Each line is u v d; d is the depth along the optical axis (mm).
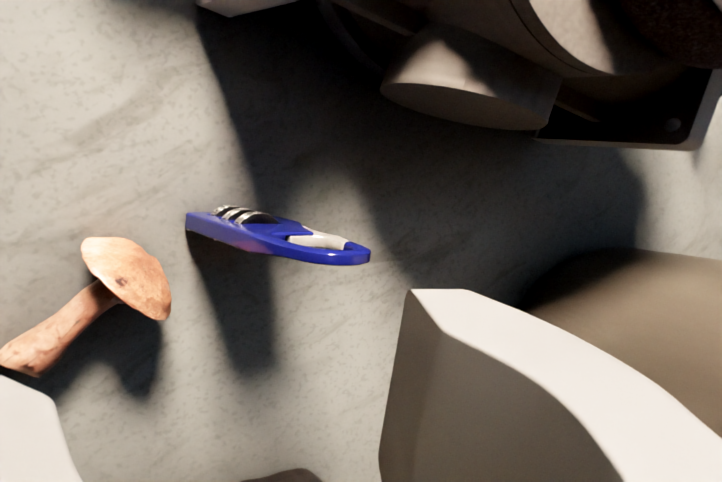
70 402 227
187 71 225
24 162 203
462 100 229
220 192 241
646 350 276
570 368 100
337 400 293
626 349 283
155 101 221
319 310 277
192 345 248
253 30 235
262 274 258
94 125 212
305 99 252
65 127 207
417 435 128
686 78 265
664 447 82
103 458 238
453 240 312
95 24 206
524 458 101
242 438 269
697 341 264
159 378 243
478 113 245
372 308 293
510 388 101
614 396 92
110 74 211
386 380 307
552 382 95
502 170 320
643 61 221
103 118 213
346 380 293
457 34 215
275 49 241
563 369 99
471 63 213
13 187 203
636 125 277
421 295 132
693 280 301
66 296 218
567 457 90
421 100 245
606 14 206
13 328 211
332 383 289
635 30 215
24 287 211
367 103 269
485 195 317
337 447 299
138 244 228
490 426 107
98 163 215
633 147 286
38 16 197
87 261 194
